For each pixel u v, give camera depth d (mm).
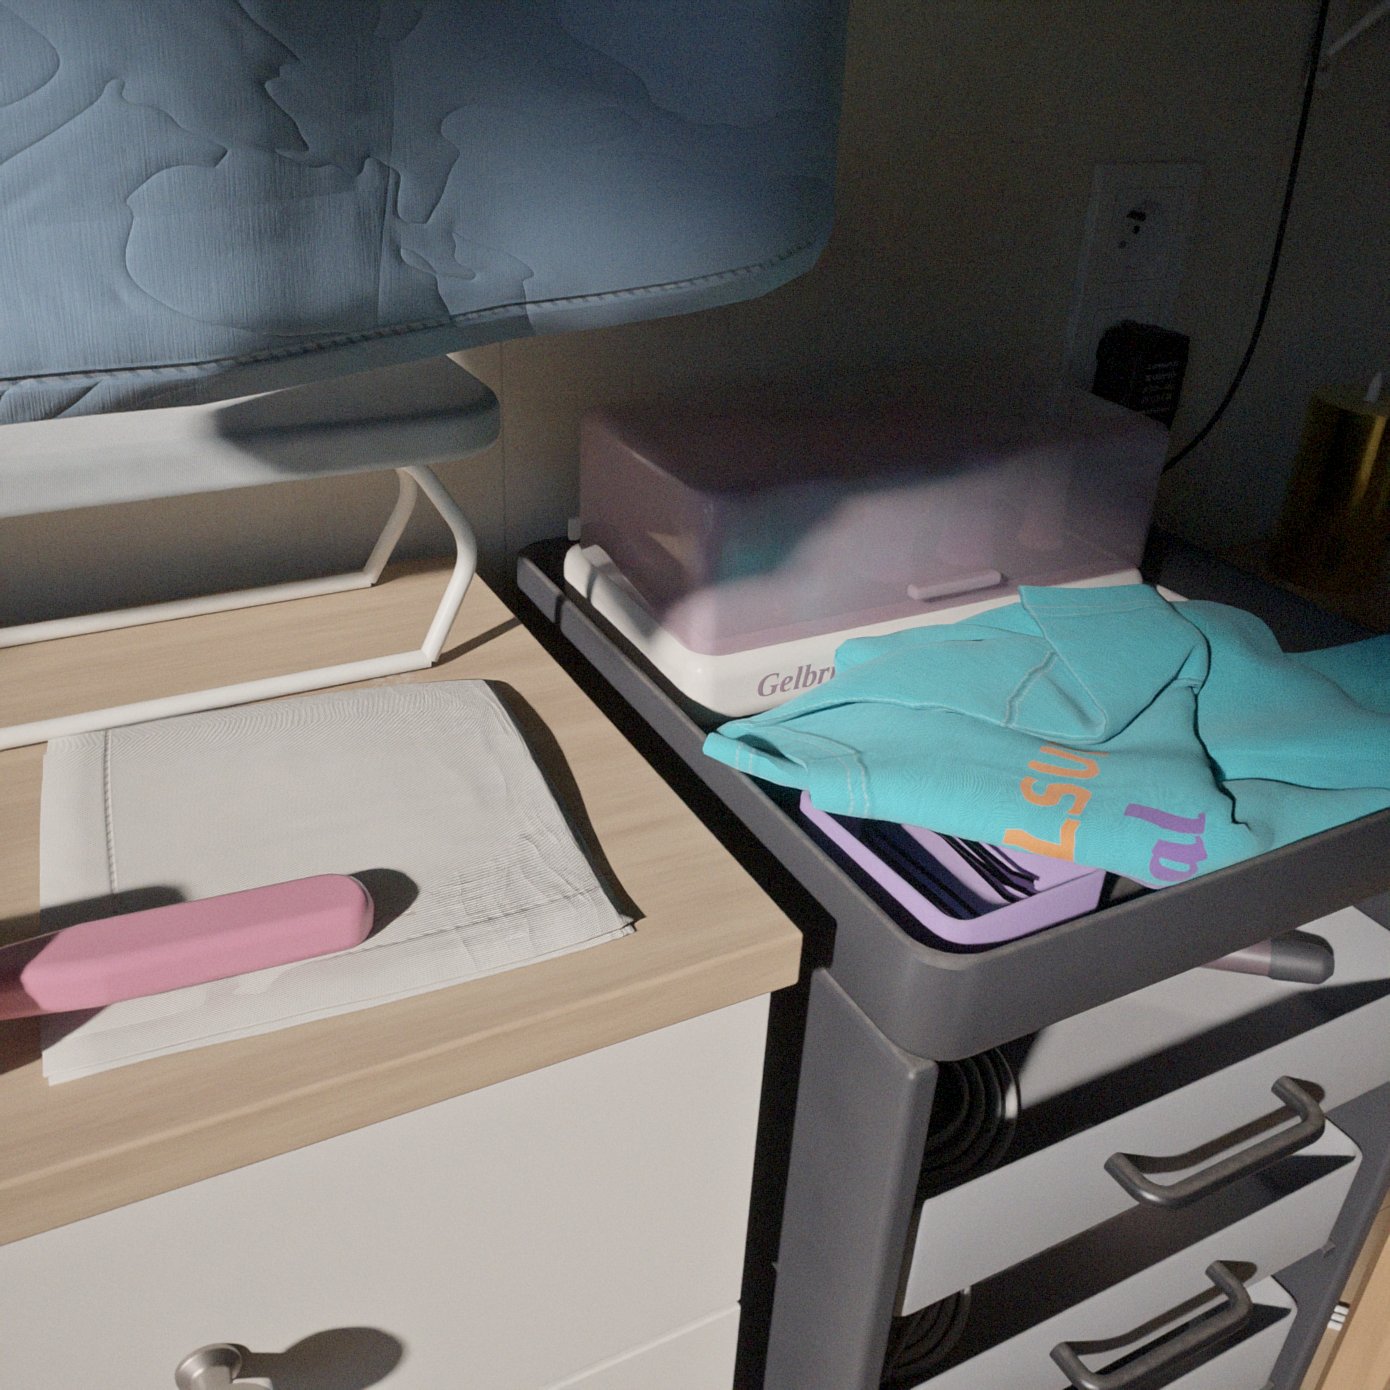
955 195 752
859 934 459
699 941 433
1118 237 829
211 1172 367
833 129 365
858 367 774
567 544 714
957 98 724
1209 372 913
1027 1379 621
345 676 561
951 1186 588
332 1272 419
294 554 666
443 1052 387
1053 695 553
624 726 607
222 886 437
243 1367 420
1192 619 630
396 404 528
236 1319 409
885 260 750
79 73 243
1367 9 832
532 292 338
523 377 680
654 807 498
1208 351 903
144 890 433
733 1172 494
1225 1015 700
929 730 528
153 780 481
